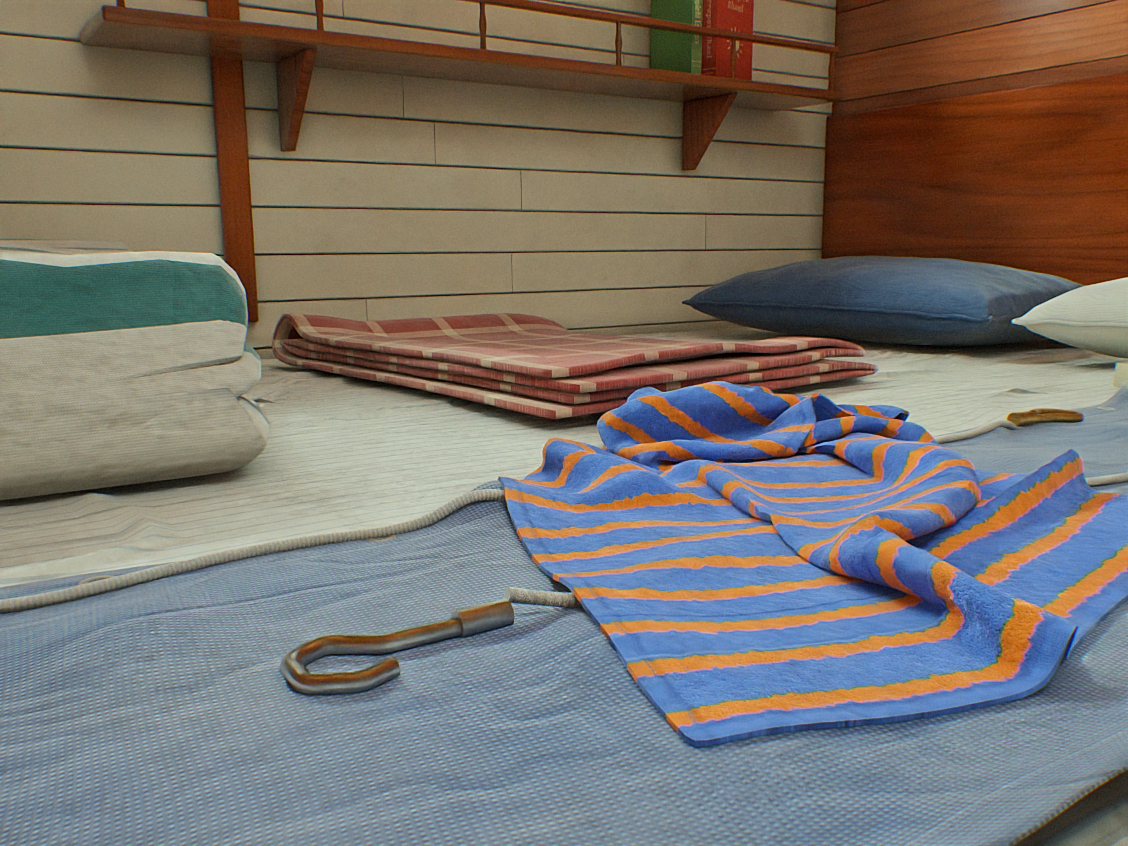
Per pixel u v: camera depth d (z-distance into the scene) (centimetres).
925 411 94.0
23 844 25.5
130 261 65.3
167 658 35.6
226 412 65.9
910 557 40.4
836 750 30.1
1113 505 56.1
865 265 159.1
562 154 174.1
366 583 44.3
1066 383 108.5
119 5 117.8
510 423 90.7
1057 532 51.9
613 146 179.8
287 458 74.7
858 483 61.1
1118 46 159.8
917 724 32.2
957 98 182.2
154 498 63.8
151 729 31.4
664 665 35.1
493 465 72.3
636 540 48.9
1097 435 76.8
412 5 155.2
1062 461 58.4
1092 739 29.9
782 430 68.6
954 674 35.2
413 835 25.9
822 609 41.1
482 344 131.4
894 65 195.1
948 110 184.0
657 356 95.0
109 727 31.4
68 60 130.3
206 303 66.6
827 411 69.9
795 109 203.3
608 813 27.1
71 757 29.7
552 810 27.3
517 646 37.5
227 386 65.7
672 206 189.3
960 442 74.5
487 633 38.9
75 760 29.6
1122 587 44.0
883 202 198.2
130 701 32.9
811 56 203.6
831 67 184.0
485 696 33.9
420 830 26.2
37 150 130.0
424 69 149.9
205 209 142.5
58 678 34.2
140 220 138.0
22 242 105.8
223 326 66.8
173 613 39.1
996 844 22.6
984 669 35.6
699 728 30.9
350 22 150.2
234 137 142.0
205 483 67.4
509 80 160.3
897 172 194.7
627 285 186.1
